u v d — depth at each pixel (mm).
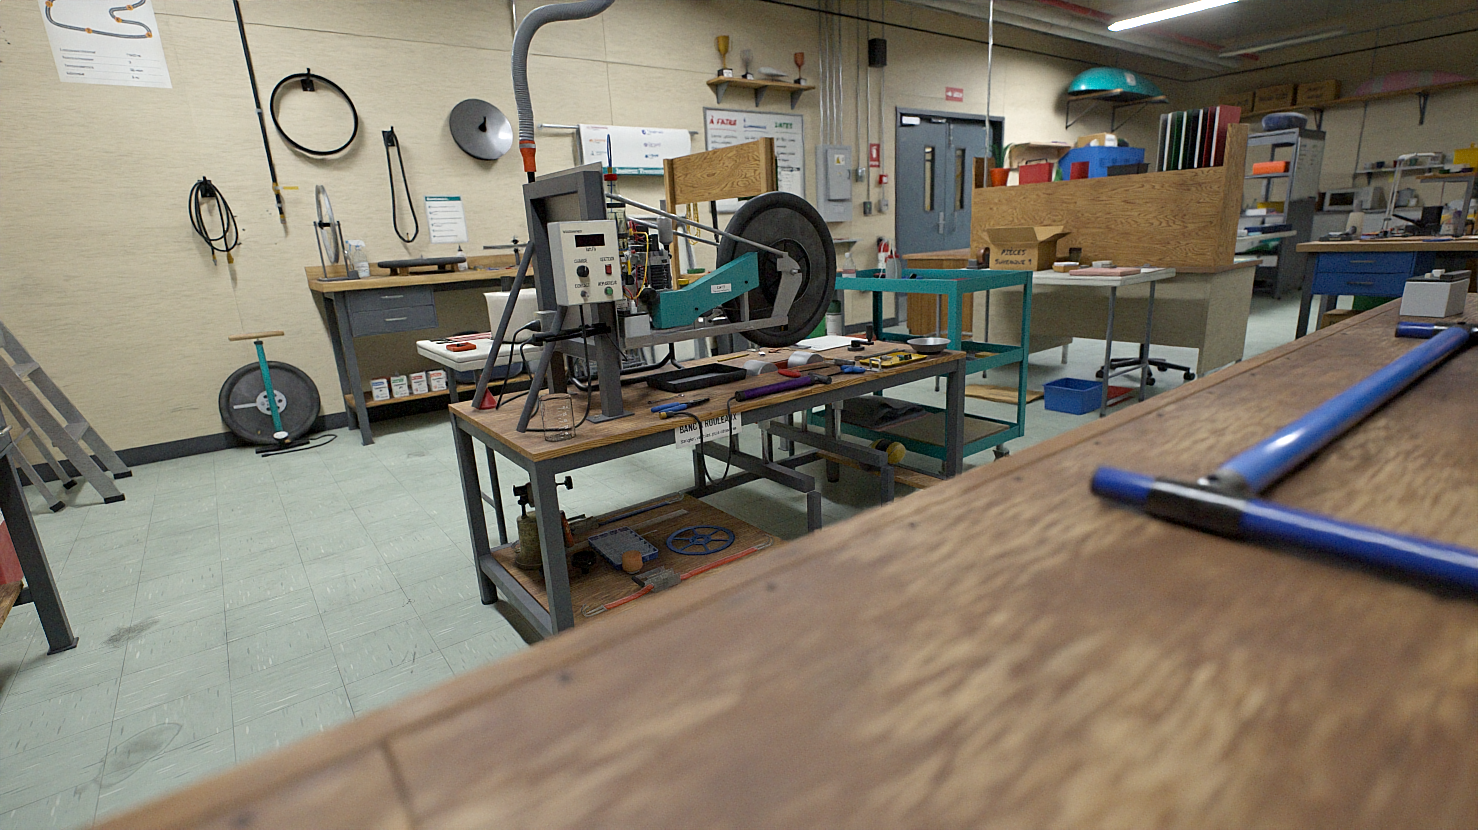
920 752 327
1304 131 7503
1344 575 461
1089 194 4047
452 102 4355
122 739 1590
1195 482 540
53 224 3381
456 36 4305
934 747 329
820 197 6263
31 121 3277
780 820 293
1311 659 379
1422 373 917
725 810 300
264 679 1787
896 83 6671
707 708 365
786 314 2166
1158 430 783
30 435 3275
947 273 2991
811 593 474
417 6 4150
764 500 2790
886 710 356
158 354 3705
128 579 2394
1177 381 4342
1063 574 481
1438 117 8299
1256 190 9846
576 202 1706
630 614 460
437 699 384
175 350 3745
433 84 4274
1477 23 7911
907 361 2178
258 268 3903
